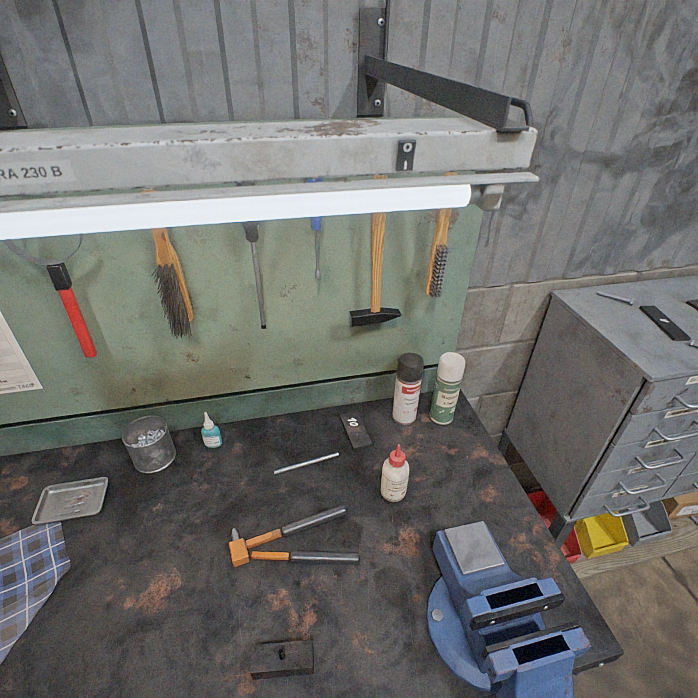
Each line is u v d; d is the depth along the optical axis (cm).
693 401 98.4
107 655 72.8
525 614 65.6
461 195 44.0
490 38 77.1
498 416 145.1
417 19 73.6
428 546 89.4
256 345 100.5
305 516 94.4
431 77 50.4
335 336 104.2
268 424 115.3
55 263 73.6
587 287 117.7
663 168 102.5
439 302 105.1
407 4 72.0
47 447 106.7
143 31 66.1
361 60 74.3
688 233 115.6
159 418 104.0
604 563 159.3
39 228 36.9
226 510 95.1
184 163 34.8
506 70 81.4
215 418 113.6
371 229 85.1
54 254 78.4
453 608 77.7
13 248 71.4
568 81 85.4
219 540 89.6
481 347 124.3
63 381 94.6
